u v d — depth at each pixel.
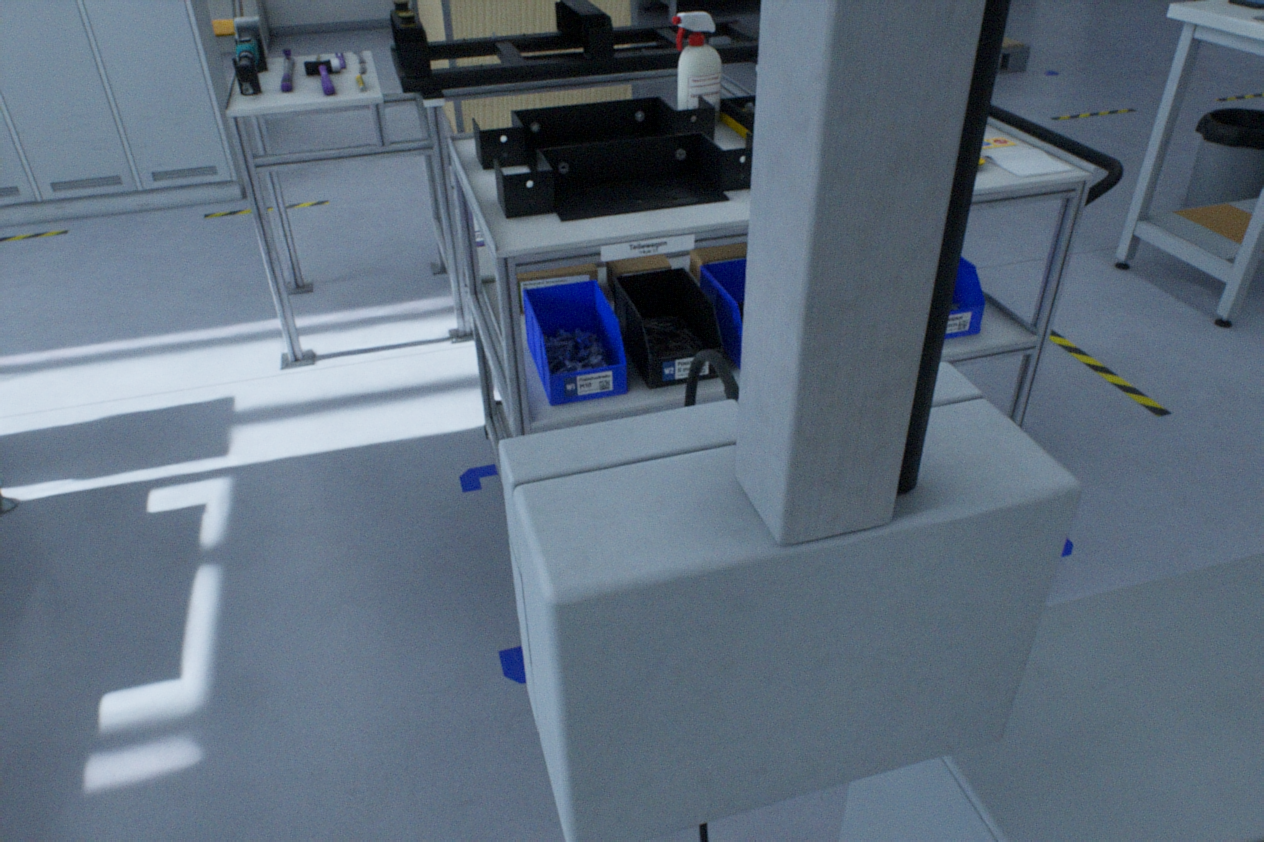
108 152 3.933
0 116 3.754
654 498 0.315
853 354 0.258
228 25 5.234
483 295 2.108
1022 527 0.320
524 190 1.546
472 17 4.517
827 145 0.221
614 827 0.349
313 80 2.774
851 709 0.350
